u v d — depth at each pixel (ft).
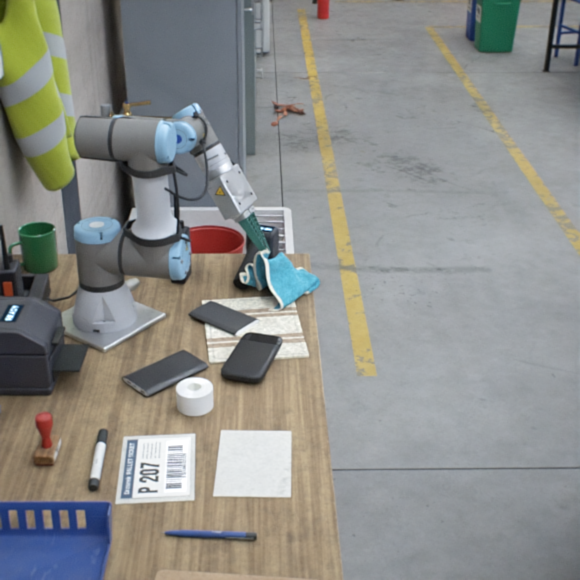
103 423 5.378
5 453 5.133
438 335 11.816
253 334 6.119
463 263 13.611
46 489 4.874
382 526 8.761
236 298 6.699
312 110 19.969
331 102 20.486
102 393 5.642
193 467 5.032
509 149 17.911
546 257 13.809
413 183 16.343
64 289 6.796
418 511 8.947
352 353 11.422
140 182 5.684
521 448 9.814
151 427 5.348
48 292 6.674
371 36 25.906
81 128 5.573
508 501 9.086
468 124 19.225
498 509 8.984
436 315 12.263
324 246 14.073
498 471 9.481
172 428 5.341
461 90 21.373
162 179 5.708
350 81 21.953
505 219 15.012
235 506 4.769
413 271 13.372
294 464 5.067
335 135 18.554
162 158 5.555
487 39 24.253
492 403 10.524
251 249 6.911
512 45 24.360
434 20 27.729
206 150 6.502
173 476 4.959
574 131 18.881
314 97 20.797
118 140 5.537
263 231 7.009
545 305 12.528
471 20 25.227
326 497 4.835
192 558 4.448
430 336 11.793
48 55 7.141
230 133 12.515
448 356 11.383
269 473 4.993
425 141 18.284
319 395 5.641
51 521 4.664
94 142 5.565
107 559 4.412
